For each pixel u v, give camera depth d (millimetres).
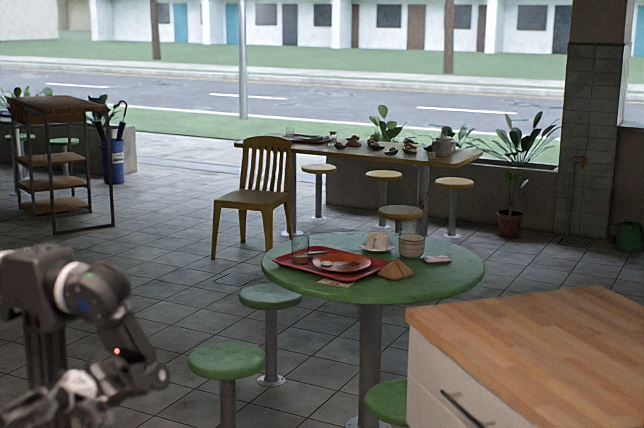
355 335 4529
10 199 7674
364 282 3064
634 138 6330
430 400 2211
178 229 6682
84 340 4424
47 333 1722
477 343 2050
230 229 6698
